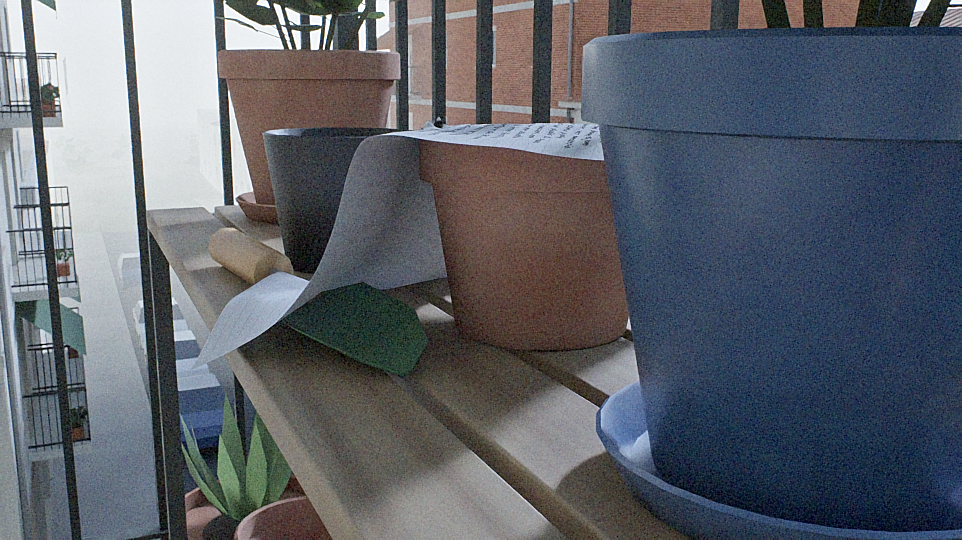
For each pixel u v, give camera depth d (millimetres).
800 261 232
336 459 327
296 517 1024
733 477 266
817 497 255
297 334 483
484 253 447
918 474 250
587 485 307
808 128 214
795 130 215
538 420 365
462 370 426
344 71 796
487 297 455
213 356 445
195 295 597
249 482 1103
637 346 296
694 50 227
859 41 206
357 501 295
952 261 225
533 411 375
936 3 291
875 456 247
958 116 206
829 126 212
